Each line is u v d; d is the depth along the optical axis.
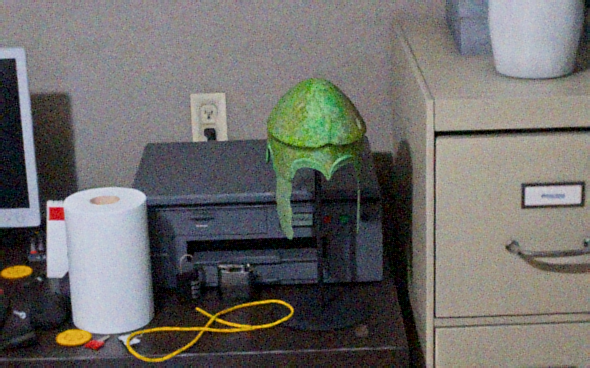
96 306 2.145
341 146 2.042
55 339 2.144
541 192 2.026
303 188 2.290
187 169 2.415
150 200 2.277
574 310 2.089
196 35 2.635
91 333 2.155
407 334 2.462
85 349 2.104
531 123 2.000
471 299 2.082
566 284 2.076
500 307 2.087
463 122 1.999
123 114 2.682
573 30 2.070
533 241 2.054
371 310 2.203
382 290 2.295
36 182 2.397
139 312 2.169
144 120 2.686
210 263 2.306
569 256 2.016
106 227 2.103
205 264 2.311
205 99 2.670
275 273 2.316
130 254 2.132
